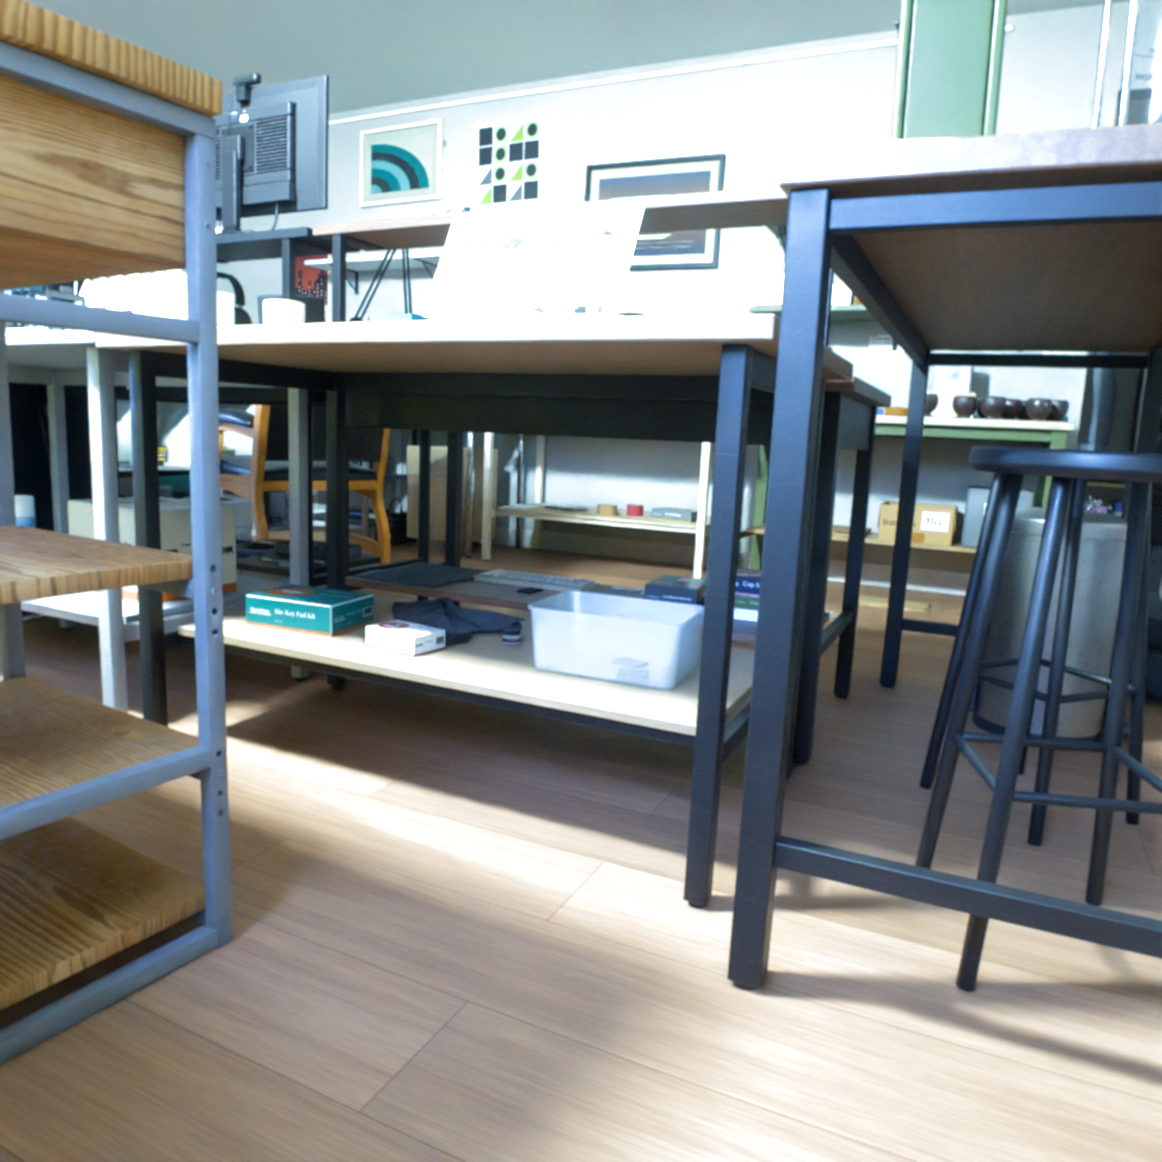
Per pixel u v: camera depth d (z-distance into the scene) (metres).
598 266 1.586
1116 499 5.917
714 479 1.088
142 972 0.951
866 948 1.100
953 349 2.149
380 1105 0.807
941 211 0.814
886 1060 0.895
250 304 5.474
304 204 2.201
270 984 0.977
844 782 1.649
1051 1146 0.784
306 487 2.082
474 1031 0.917
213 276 0.923
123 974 0.940
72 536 1.116
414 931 1.097
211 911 1.037
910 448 2.207
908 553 2.243
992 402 3.202
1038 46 3.461
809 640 1.693
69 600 1.828
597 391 1.699
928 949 1.102
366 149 4.934
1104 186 0.754
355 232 2.010
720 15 3.645
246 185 2.238
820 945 1.103
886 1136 0.793
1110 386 5.773
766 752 0.953
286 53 4.196
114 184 0.841
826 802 1.553
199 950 1.015
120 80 0.803
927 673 2.481
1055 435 3.130
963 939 1.127
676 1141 0.780
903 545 2.246
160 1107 0.788
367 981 0.992
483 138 4.608
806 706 1.713
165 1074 0.830
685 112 4.126
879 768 1.728
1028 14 3.460
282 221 5.276
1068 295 1.345
